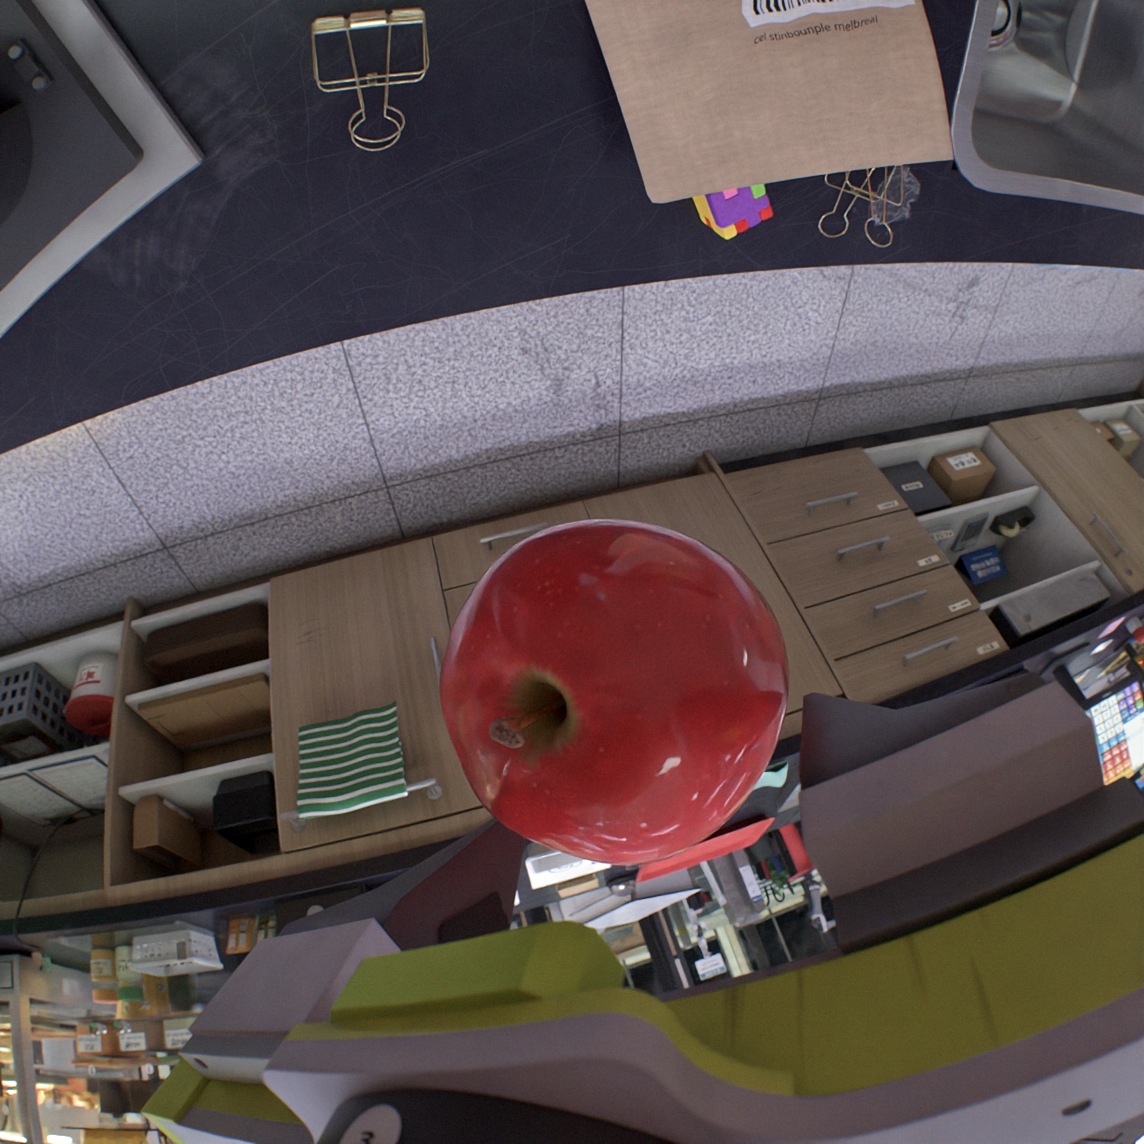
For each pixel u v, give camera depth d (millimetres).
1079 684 1956
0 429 296
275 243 287
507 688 128
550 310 1334
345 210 287
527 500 1770
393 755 1218
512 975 58
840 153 243
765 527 1642
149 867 1281
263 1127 77
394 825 1203
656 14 228
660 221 343
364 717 1256
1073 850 58
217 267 285
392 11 211
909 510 1677
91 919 1028
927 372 1806
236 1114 82
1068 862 58
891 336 1652
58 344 277
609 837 124
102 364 298
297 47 216
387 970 69
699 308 1432
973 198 371
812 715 121
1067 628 1411
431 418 1464
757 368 1626
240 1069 85
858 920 68
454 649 140
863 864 72
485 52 244
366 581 1560
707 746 119
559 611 124
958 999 52
